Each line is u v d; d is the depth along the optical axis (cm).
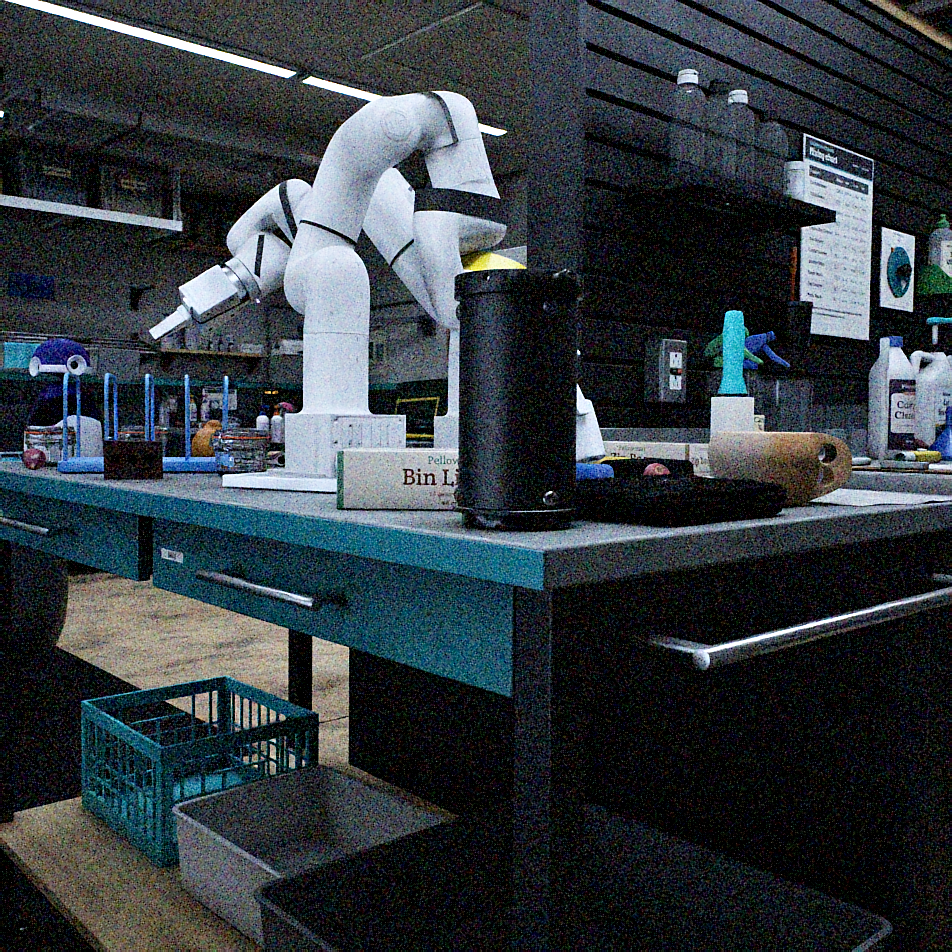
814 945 121.6
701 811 154.8
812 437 100.5
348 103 479.1
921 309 254.5
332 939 128.3
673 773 158.7
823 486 101.7
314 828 172.5
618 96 172.9
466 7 365.7
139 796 190.1
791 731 142.8
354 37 396.3
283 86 455.6
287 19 379.2
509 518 75.5
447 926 141.1
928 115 253.1
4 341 576.5
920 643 115.4
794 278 205.2
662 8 180.1
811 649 140.1
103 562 135.1
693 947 134.5
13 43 406.5
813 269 216.9
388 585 86.3
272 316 725.1
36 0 356.7
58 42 404.9
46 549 152.3
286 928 115.5
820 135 220.9
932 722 115.2
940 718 116.6
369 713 221.4
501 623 75.6
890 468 136.2
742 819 149.2
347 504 91.9
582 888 74.9
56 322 623.0
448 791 201.2
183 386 681.0
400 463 91.7
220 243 678.9
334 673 372.7
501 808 148.8
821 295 219.5
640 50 176.4
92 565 138.2
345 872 130.0
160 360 669.4
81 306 632.9
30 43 406.3
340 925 129.2
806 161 213.3
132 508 116.9
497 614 75.9
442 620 80.9
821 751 139.3
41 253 615.4
